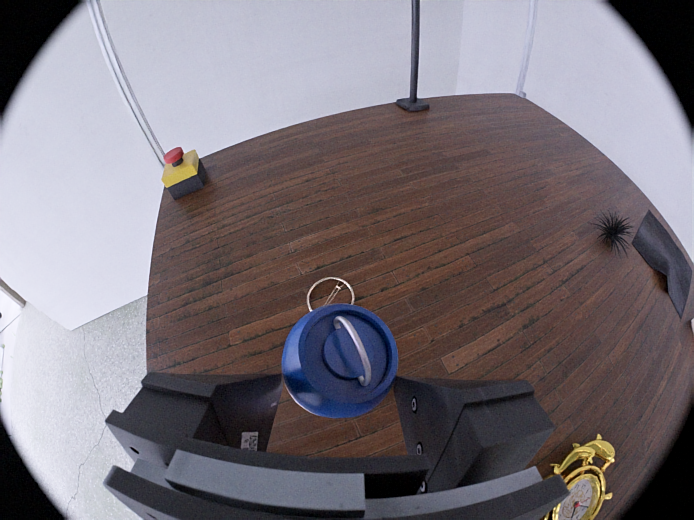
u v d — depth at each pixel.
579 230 0.315
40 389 1.011
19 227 0.629
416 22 0.382
